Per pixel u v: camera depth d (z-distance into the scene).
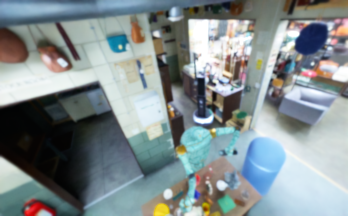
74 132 4.047
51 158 3.077
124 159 3.122
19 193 1.735
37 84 1.319
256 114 3.233
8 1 0.705
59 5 0.783
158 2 0.996
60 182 2.860
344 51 2.875
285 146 2.982
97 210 2.378
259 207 2.181
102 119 4.411
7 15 0.726
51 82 1.357
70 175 2.956
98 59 1.449
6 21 0.743
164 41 5.021
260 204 2.210
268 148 1.822
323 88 4.374
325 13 1.712
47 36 1.205
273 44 2.307
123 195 2.515
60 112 4.245
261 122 3.607
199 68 4.363
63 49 1.288
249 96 3.105
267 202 2.224
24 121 3.504
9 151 1.546
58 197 2.022
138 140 2.229
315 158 2.725
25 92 1.311
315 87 4.446
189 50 4.648
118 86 1.675
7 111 3.168
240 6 2.452
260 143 1.903
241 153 2.946
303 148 2.912
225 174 1.720
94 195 2.575
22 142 2.447
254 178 2.106
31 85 1.303
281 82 3.744
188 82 4.499
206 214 1.518
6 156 1.495
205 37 5.285
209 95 3.794
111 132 3.881
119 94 1.727
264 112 3.903
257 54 2.596
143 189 2.559
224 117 3.558
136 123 2.056
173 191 1.774
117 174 2.850
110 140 3.638
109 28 1.371
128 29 1.450
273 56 2.462
